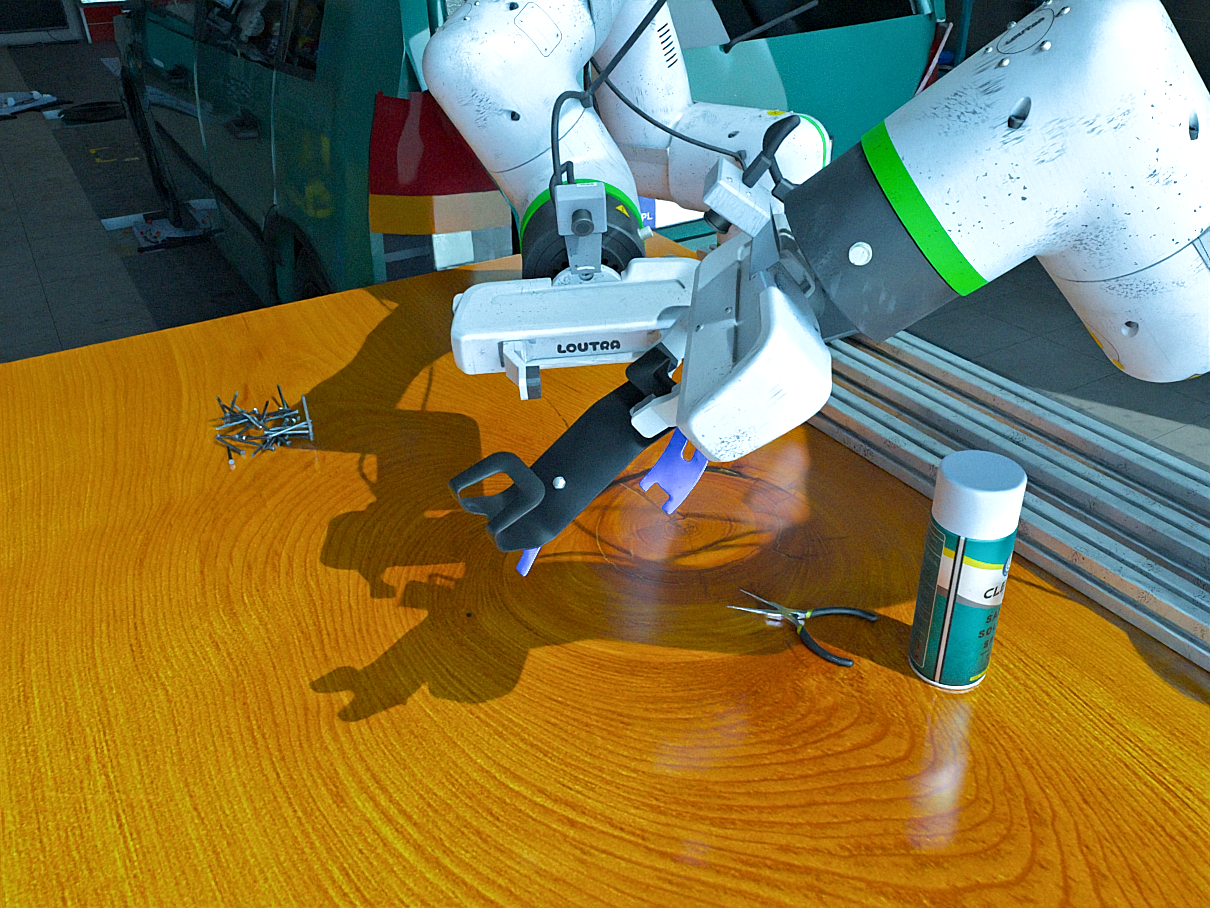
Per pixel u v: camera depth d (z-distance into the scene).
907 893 0.654
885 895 0.653
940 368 1.214
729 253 0.662
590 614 0.900
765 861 0.677
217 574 0.966
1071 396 2.959
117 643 0.884
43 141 6.012
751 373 0.517
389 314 1.502
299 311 1.521
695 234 2.249
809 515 1.023
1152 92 0.464
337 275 2.192
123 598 0.938
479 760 0.759
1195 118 0.482
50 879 0.682
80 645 0.884
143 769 0.761
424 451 1.154
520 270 1.646
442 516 1.039
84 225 4.608
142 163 5.529
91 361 1.387
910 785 0.728
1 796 0.744
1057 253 0.532
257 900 0.663
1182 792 0.718
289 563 0.977
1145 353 0.562
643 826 0.704
